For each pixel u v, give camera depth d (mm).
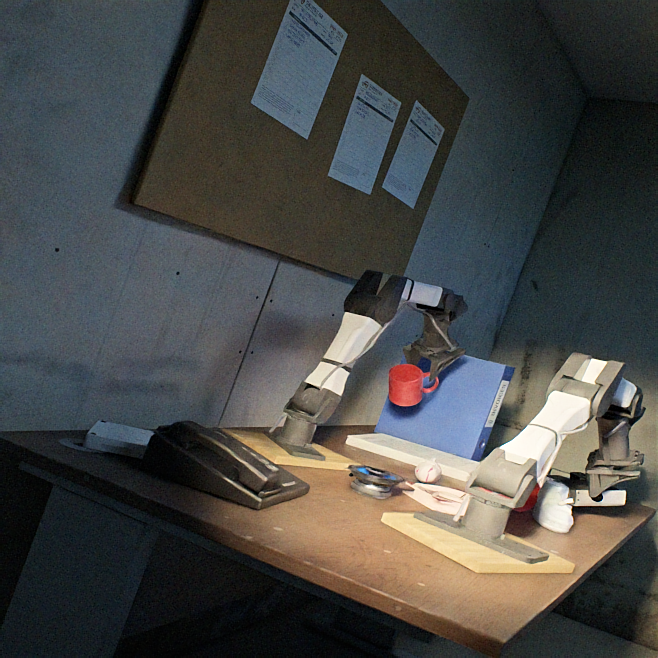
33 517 1438
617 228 3208
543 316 3284
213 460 1197
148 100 1348
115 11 1235
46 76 1171
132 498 1083
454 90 2217
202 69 1384
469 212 2670
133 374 1538
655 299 3108
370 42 1792
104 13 1220
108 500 1144
